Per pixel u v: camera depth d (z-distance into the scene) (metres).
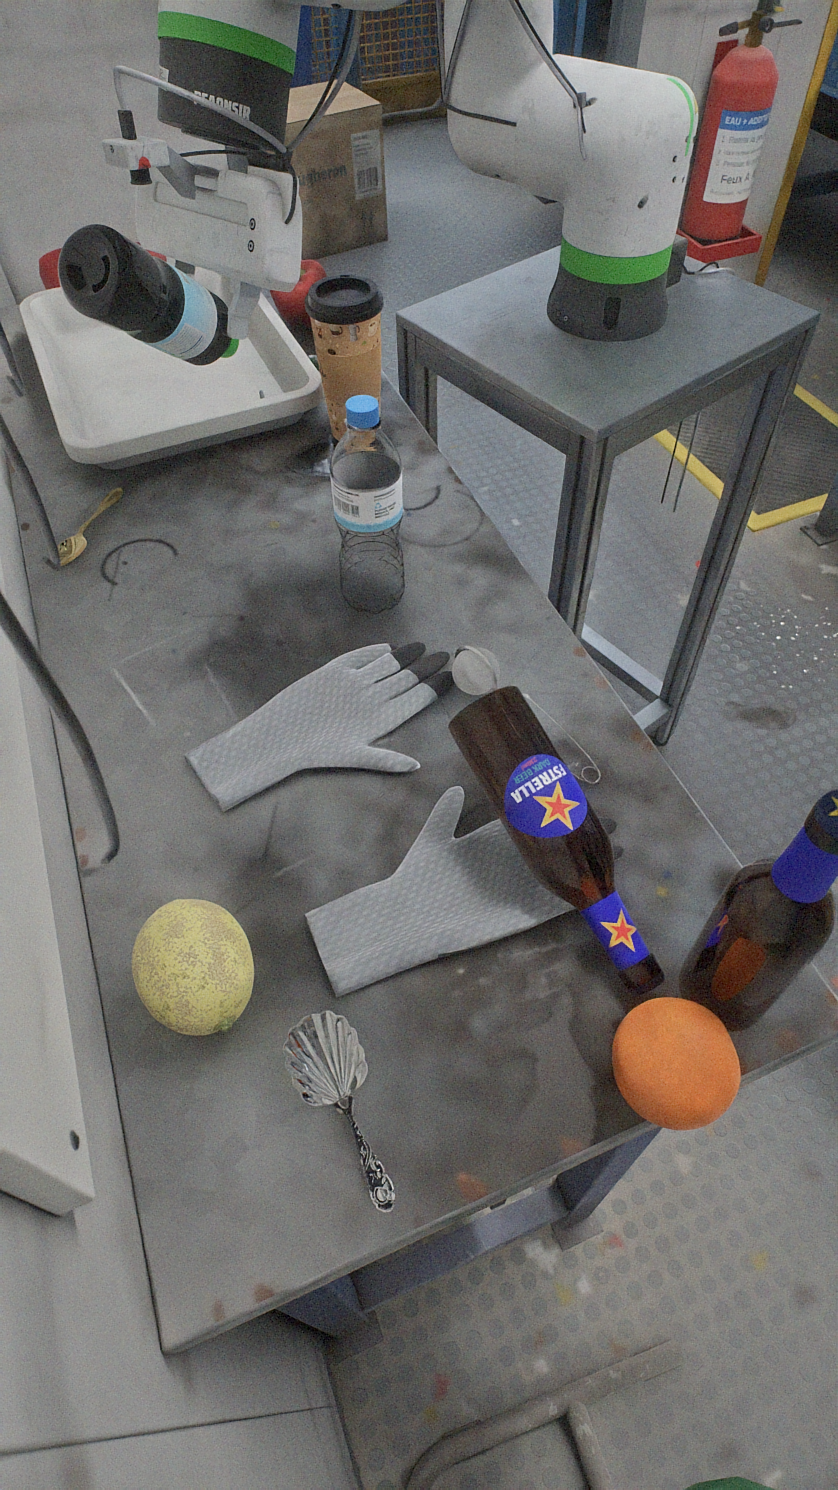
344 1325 1.066
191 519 0.905
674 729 1.780
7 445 0.419
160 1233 0.496
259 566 0.857
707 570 1.435
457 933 0.590
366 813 0.673
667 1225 1.261
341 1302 0.880
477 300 1.130
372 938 0.602
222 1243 0.493
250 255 0.668
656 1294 1.209
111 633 0.802
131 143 0.628
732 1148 1.324
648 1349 1.159
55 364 1.048
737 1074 0.494
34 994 0.391
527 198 3.605
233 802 0.669
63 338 1.142
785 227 3.384
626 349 1.045
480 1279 1.223
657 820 0.664
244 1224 0.499
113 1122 0.521
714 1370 1.154
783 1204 1.275
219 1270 0.485
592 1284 1.217
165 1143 0.526
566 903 0.606
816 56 2.201
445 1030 0.566
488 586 0.833
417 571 0.848
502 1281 1.221
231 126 0.643
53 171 1.766
